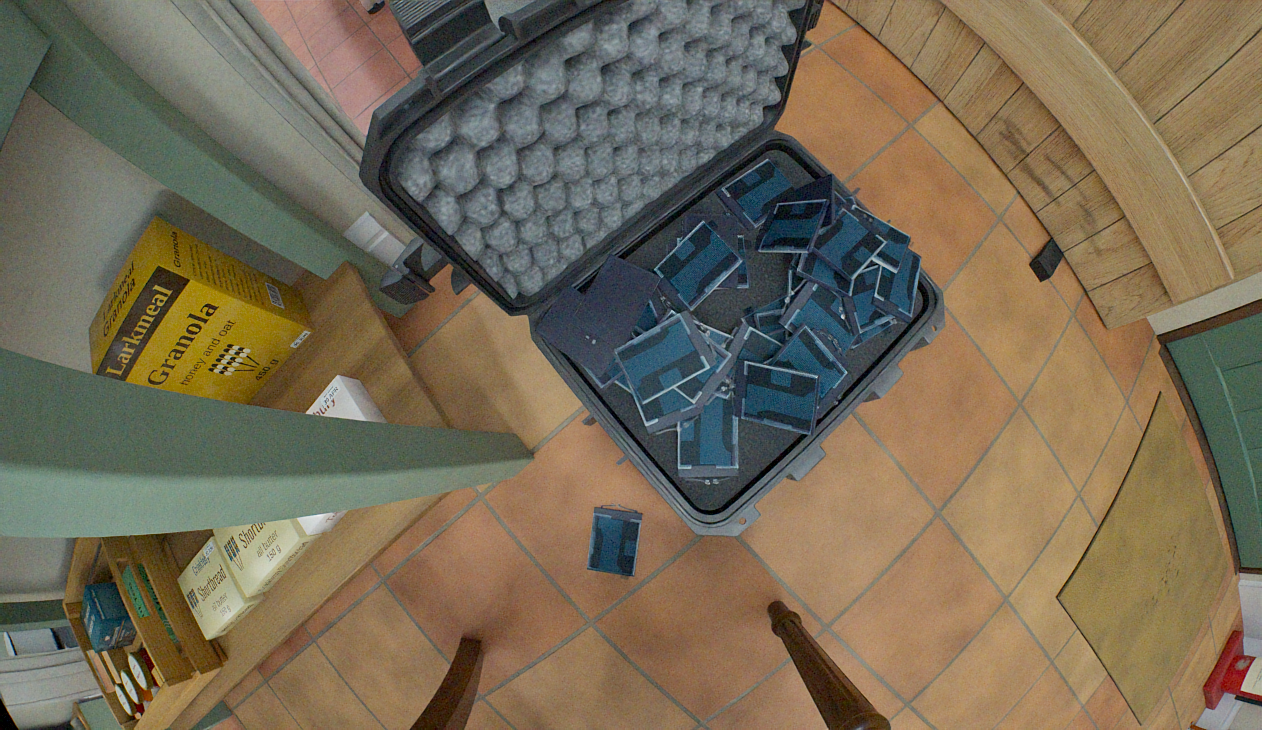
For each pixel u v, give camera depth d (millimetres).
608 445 624
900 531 594
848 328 506
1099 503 588
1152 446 597
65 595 215
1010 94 593
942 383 640
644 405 500
